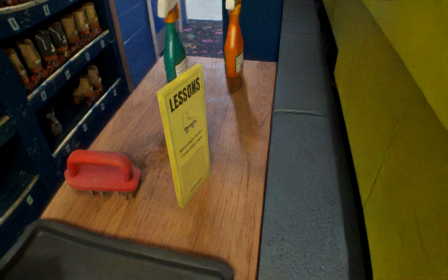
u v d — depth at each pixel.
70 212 0.492
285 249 0.334
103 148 0.619
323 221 0.360
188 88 0.397
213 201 0.503
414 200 0.173
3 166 1.606
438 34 0.149
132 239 0.451
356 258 0.320
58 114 2.011
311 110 0.543
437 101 0.143
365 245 0.330
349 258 0.321
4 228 1.328
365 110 0.298
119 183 0.492
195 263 0.396
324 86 0.608
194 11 4.299
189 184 0.485
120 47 2.301
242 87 0.797
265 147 0.606
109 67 2.315
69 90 2.242
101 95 2.180
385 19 0.230
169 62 0.759
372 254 0.234
